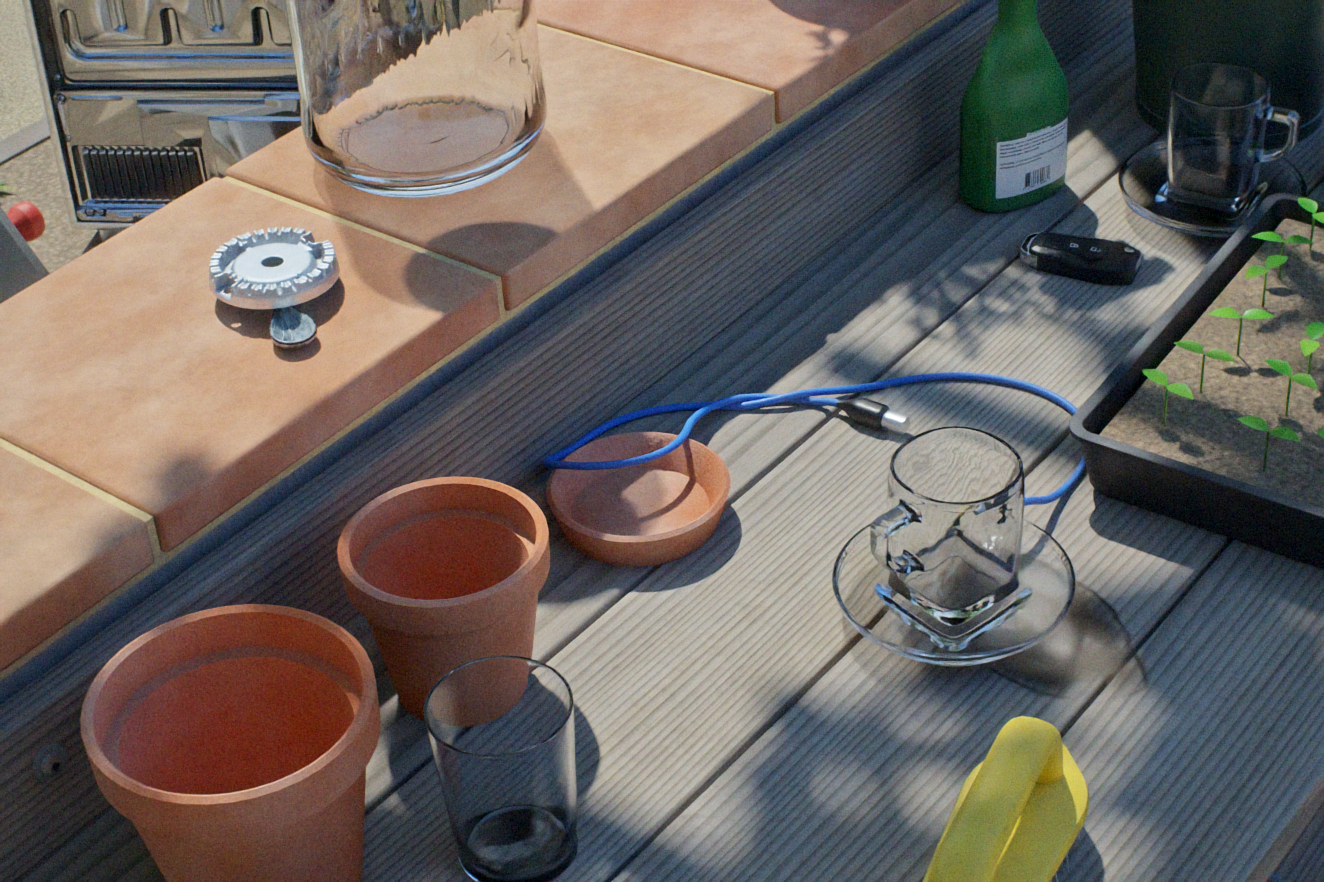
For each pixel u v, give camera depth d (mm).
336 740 1126
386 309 1311
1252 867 1114
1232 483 1284
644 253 1441
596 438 1437
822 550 1336
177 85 3198
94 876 1149
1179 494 1318
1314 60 1659
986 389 1459
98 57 3178
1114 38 1855
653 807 1173
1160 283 1551
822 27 1579
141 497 1177
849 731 1211
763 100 1497
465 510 1248
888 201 1651
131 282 1352
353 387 1259
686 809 1172
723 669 1257
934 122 1668
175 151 3260
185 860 1055
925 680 1240
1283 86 1660
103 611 1184
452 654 1185
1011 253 1590
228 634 1127
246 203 1421
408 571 1250
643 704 1237
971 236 1611
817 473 1397
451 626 1164
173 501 1174
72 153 3281
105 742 1080
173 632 1114
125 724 1092
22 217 1789
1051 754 1099
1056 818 1100
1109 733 1198
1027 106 1589
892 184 1647
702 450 1379
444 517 1246
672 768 1196
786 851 1143
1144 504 1342
